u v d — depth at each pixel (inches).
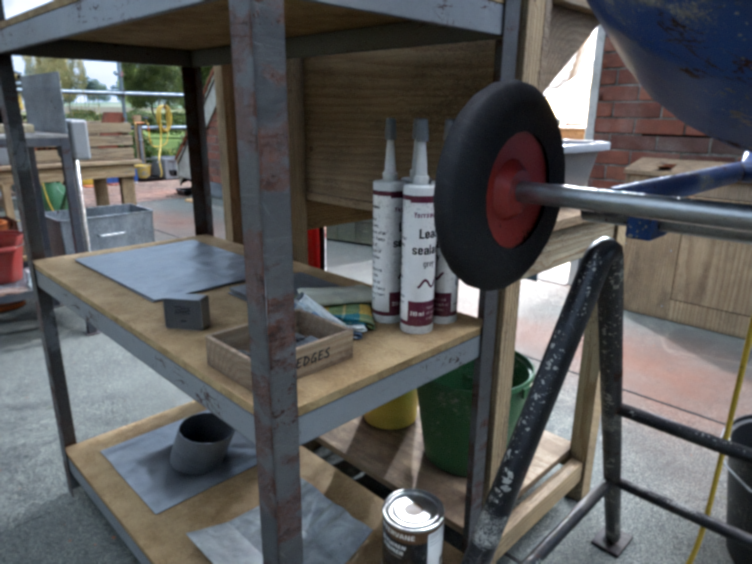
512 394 45.19
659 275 99.58
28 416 66.45
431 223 30.64
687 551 47.11
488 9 27.64
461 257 21.25
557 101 288.74
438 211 20.52
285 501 24.65
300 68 46.01
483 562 25.63
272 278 21.56
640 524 50.15
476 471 36.64
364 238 152.94
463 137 19.92
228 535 41.16
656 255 99.26
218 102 54.92
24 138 44.79
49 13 32.19
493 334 34.43
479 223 21.01
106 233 106.91
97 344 87.11
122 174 121.77
